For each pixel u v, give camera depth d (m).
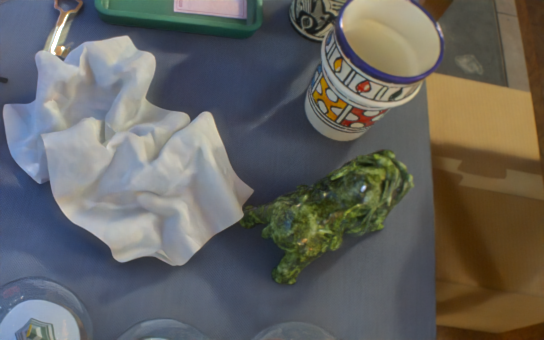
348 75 0.414
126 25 0.543
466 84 1.016
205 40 0.539
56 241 0.467
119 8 0.548
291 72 0.526
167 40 0.539
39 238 0.467
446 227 0.912
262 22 0.547
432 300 0.446
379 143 0.499
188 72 0.526
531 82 0.587
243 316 0.444
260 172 0.489
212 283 0.454
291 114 0.510
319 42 0.537
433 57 0.405
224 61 0.530
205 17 0.544
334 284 0.452
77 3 0.552
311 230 0.417
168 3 0.550
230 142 0.499
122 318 0.444
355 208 0.399
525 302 0.908
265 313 0.444
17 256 0.462
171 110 0.511
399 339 0.435
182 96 0.516
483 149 0.965
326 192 0.424
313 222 0.416
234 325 0.441
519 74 1.590
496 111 0.994
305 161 0.493
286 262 0.436
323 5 0.488
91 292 0.451
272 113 0.510
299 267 0.439
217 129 0.504
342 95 0.439
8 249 0.464
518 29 1.652
